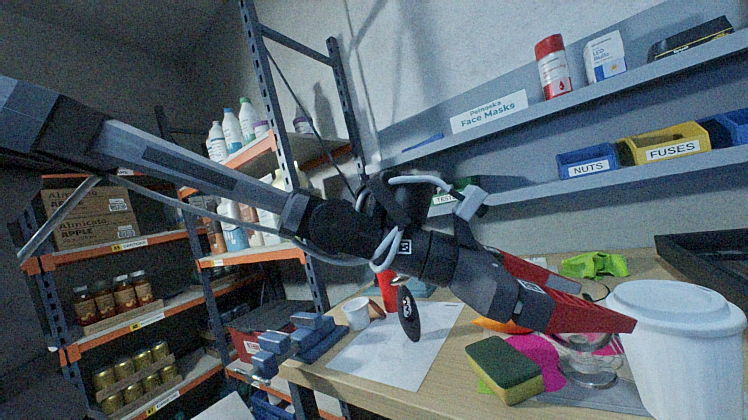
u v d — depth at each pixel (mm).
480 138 880
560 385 335
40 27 1458
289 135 901
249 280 1701
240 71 1651
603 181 600
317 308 853
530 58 790
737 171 597
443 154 977
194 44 1882
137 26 1634
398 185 275
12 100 168
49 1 1372
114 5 1470
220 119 1890
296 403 605
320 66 1268
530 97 794
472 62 882
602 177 600
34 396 194
